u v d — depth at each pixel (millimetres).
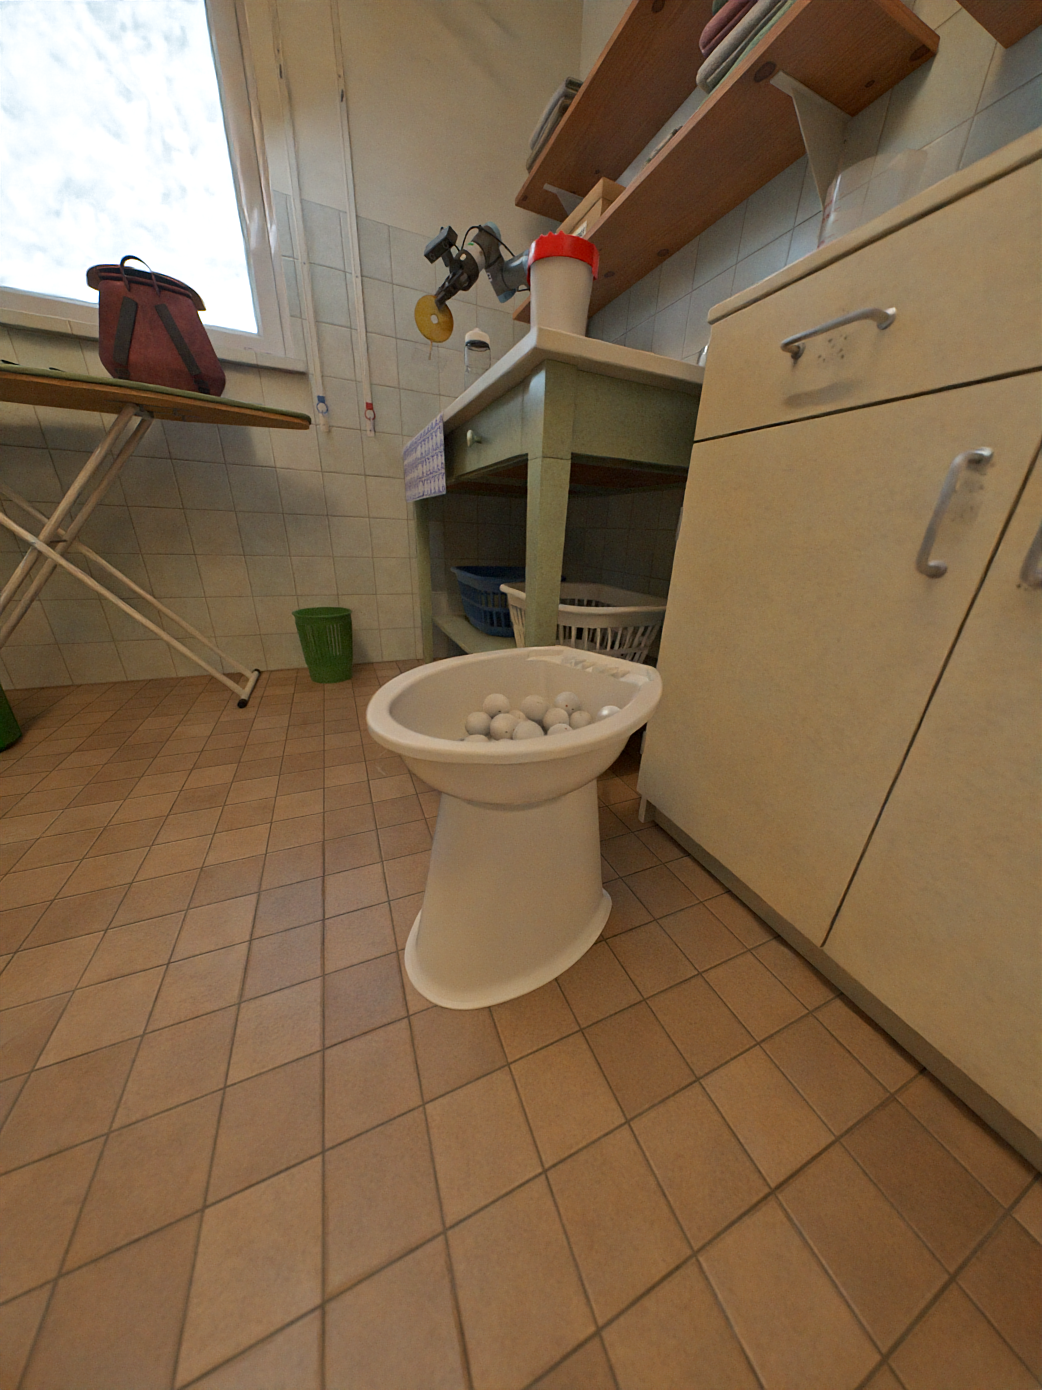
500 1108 470
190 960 611
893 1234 396
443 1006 565
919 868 462
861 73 727
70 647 1512
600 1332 341
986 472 380
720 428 621
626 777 1120
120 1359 321
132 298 1114
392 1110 465
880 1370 330
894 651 459
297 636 1788
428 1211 397
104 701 1430
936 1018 465
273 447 1532
